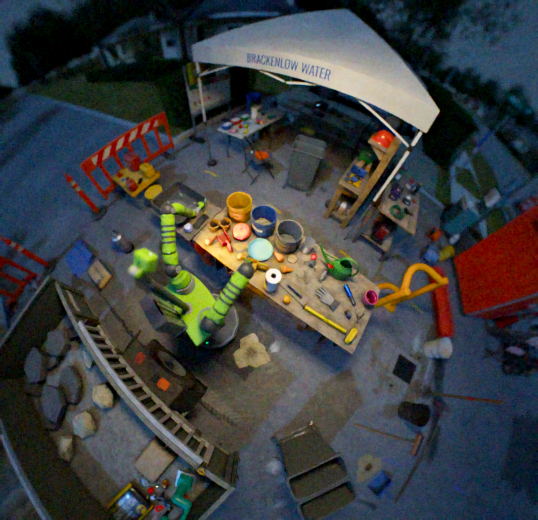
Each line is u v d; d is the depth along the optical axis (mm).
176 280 1235
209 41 1533
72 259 2454
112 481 837
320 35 1302
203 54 1641
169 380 1308
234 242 1848
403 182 2470
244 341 2170
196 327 1237
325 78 1290
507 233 1611
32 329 1140
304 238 1913
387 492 1158
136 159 2654
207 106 3502
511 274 1487
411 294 1990
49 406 927
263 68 1521
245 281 1041
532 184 2933
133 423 1163
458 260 2645
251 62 1515
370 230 2734
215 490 831
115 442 1038
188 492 917
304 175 2898
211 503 700
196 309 1294
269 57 1368
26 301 1269
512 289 1436
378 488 1246
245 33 1461
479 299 2008
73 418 981
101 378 1301
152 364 1351
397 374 2007
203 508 696
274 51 1304
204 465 797
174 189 2509
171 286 1355
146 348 1569
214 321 1038
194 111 3333
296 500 796
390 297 1611
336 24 1278
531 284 1155
